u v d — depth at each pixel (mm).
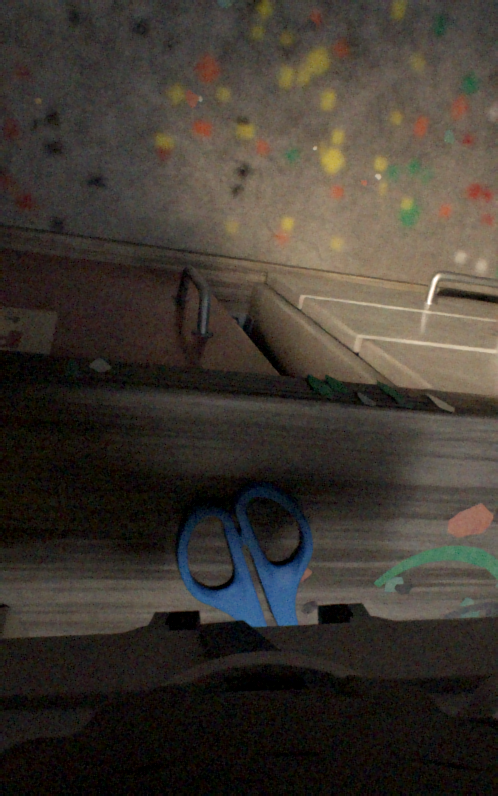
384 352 532
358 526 275
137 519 249
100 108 967
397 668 130
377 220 1130
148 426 237
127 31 939
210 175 1038
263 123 1028
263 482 254
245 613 269
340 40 1011
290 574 269
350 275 921
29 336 465
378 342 564
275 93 1016
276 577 268
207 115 1005
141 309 606
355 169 1089
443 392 299
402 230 1147
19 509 236
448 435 269
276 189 1070
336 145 1067
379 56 1033
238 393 247
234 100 1006
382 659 135
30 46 918
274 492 252
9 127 948
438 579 297
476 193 1155
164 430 239
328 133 1057
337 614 196
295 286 785
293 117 1036
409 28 1028
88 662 140
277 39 989
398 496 275
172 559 260
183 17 949
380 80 1047
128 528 250
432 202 1142
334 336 632
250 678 99
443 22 1037
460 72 1072
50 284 641
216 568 266
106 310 579
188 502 252
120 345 482
